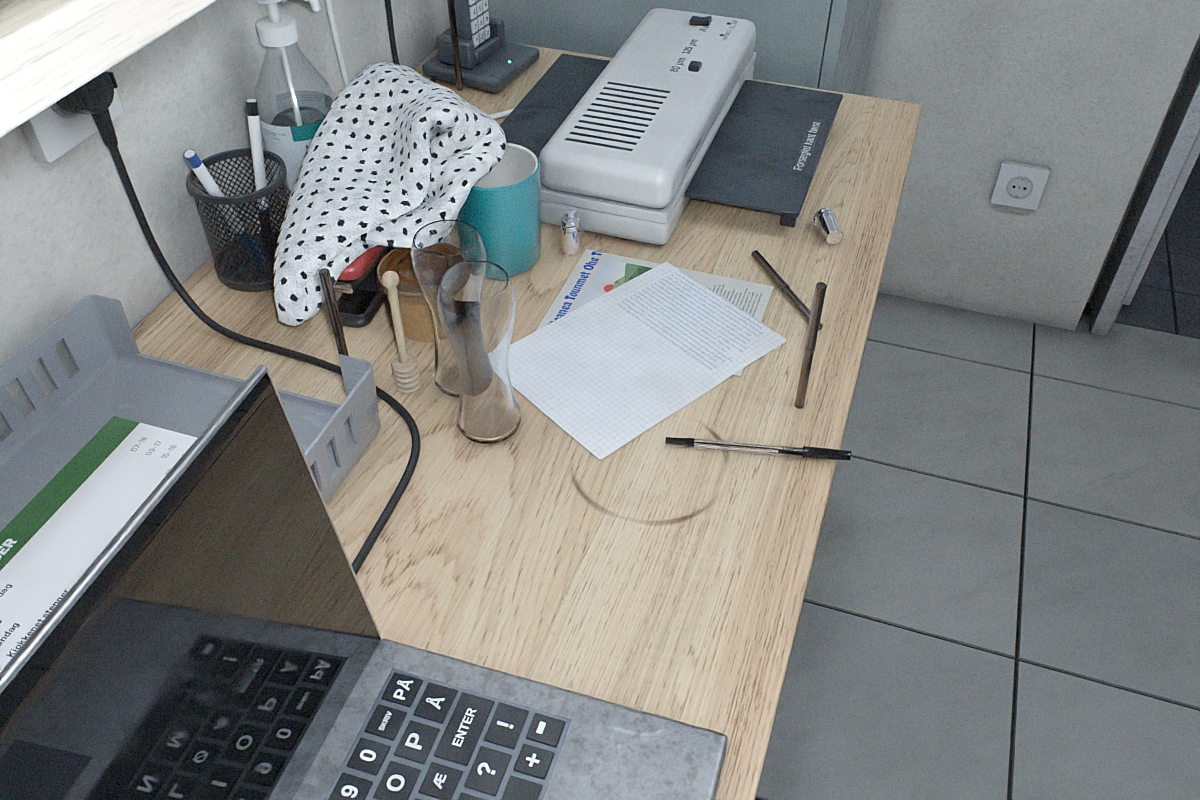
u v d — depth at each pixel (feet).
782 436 2.481
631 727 1.873
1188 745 4.462
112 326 2.610
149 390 2.591
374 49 3.695
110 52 0.972
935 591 5.070
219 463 1.461
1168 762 4.404
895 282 6.784
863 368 6.307
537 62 4.013
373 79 2.975
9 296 2.396
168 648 1.405
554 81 3.661
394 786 1.786
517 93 3.818
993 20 5.483
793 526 2.273
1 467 2.393
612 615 2.100
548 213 3.100
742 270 2.986
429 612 2.107
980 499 5.515
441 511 2.308
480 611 2.108
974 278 6.563
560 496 2.340
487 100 3.778
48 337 2.464
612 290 2.907
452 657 1.987
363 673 1.957
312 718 1.799
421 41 4.016
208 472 1.440
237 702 1.577
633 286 2.921
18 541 2.226
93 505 2.302
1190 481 5.608
